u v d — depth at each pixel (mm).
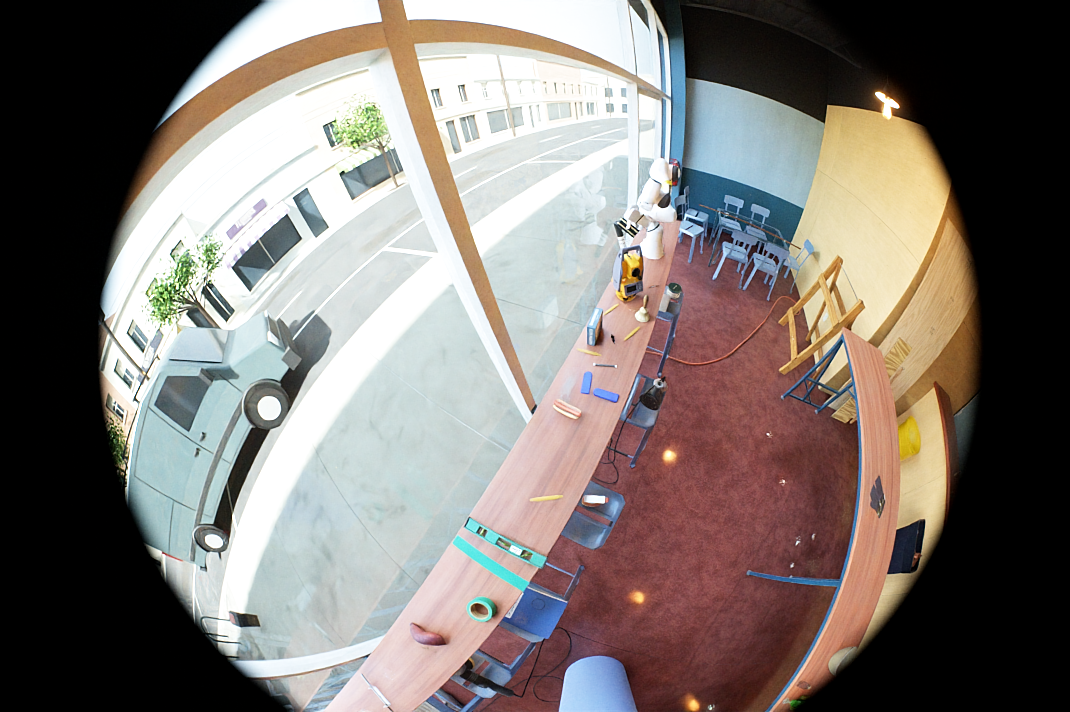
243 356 1783
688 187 3136
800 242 2492
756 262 2390
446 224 419
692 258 3233
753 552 1062
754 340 2238
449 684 628
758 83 1264
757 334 2276
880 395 583
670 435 1867
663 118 2541
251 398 1939
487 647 947
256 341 2053
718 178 2992
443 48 215
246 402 1854
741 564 1039
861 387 691
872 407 585
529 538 752
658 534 1408
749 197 2869
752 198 2844
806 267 2312
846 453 1139
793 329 1886
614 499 1048
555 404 1041
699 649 649
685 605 976
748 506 1321
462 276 532
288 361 2482
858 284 1110
